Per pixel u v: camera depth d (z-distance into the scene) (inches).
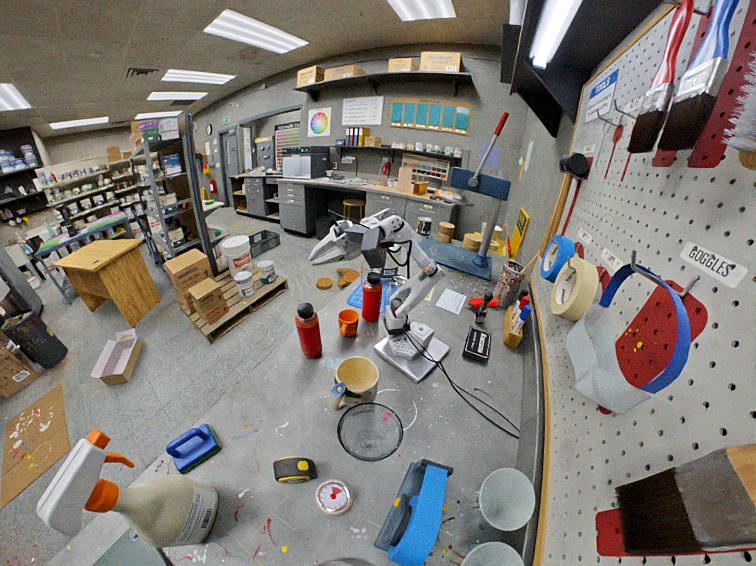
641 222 7.26
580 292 10.61
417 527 6.87
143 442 29.26
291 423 15.27
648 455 3.52
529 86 23.79
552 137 28.05
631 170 8.05
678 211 4.66
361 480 12.17
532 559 5.44
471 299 31.10
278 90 107.79
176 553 5.26
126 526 5.10
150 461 26.71
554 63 14.71
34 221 56.39
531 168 48.15
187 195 67.33
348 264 107.96
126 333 47.58
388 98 88.01
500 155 80.39
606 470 4.92
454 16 42.43
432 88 76.91
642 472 3.39
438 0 35.92
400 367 20.48
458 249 45.39
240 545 6.98
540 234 31.96
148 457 27.18
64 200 59.07
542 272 18.33
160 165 70.00
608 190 10.93
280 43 63.98
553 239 17.42
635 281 7.38
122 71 42.40
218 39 48.94
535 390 15.92
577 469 6.54
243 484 10.37
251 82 109.63
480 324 27.09
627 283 8.04
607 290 8.33
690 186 3.91
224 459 11.46
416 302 19.07
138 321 58.77
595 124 12.48
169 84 73.87
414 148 96.88
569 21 7.28
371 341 23.78
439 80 71.18
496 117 72.07
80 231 58.25
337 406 15.06
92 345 44.24
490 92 66.96
